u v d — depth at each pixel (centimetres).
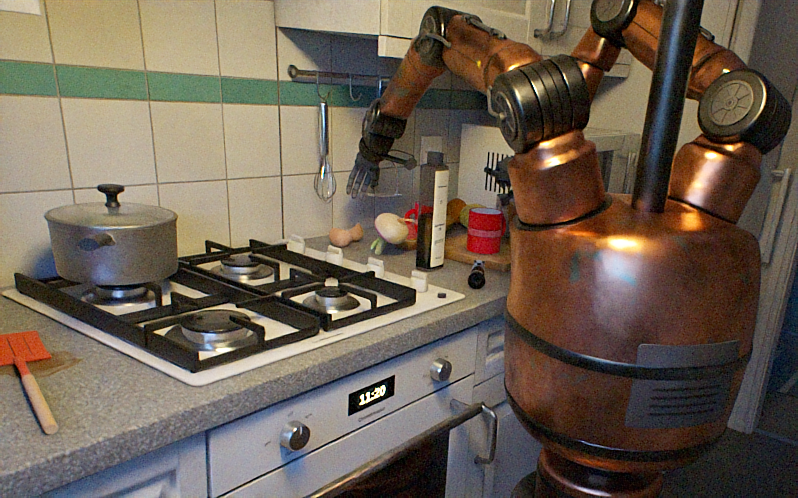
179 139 142.0
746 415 293.6
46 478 76.7
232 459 97.2
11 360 96.3
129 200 137.2
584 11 192.0
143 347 101.6
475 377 143.8
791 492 255.1
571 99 97.9
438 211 151.2
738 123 108.0
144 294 123.8
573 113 98.9
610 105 229.9
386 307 123.6
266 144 158.2
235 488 100.9
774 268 273.1
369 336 115.3
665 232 95.7
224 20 143.6
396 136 151.1
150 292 124.1
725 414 107.0
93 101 128.1
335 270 139.7
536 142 100.2
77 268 112.8
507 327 115.3
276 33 153.8
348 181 166.8
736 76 109.1
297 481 108.7
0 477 73.1
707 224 100.4
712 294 96.2
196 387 93.6
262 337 103.0
